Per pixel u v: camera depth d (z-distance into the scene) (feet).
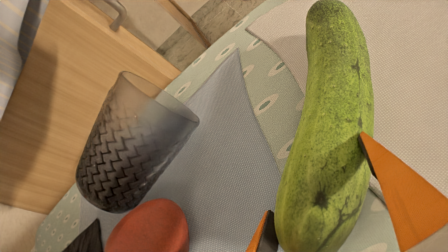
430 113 0.370
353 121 0.337
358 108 0.345
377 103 0.443
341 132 0.333
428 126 0.365
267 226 0.388
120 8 1.169
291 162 0.374
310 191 0.318
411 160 0.365
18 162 1.346
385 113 0.426
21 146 1.276
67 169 1.599
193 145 0.689
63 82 1.141
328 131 0.339
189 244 0.560
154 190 0.708
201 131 0.693
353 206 0.308
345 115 0.343
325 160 0.322
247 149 0.581
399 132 0.396
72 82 1.167
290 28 0.659
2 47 0.327
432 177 0.331
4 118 1.091
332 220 0.298
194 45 3.352
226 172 0.589
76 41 1.027
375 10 0.520
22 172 1.421
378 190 0.381
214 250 0.516
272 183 0.508
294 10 0.678
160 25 2.375
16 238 1.487
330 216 0.299
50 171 1.538
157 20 2.425
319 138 0.343
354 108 0.346
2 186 1.414
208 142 0.661
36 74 1.033
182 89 0.828
